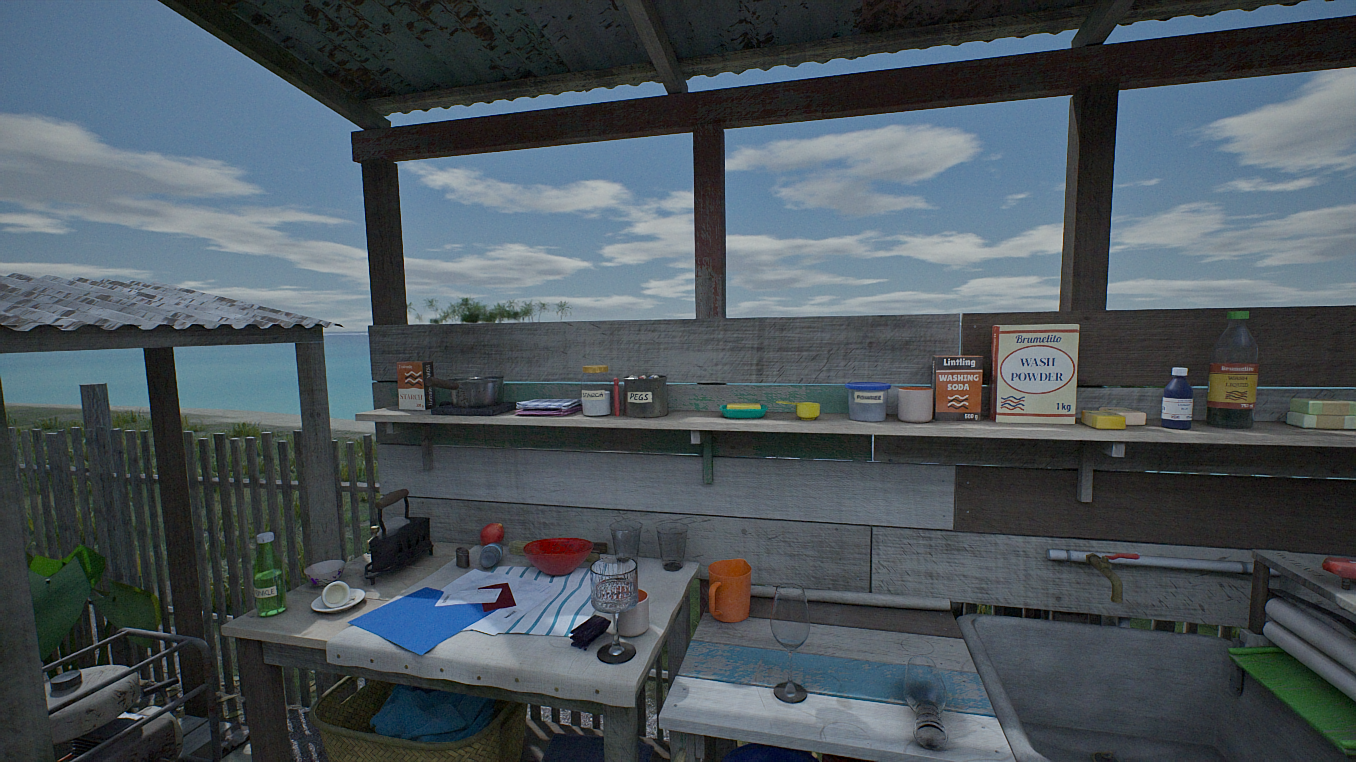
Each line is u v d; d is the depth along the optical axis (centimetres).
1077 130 142.5
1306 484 136.0
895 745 107.2
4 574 102.5
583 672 118.7
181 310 179.0
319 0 145.6
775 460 165.4
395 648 129.2
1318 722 107.8
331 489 208.4
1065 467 147.8
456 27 156.5
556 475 182.5
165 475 221.2
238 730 207.8
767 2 144.1
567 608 142.5
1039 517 150.4
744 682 126.9
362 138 190.2
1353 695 106.9
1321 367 133.0
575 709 123.1
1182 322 138.5
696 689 124.7
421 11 148.5
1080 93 141.0
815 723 113.4
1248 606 141.4
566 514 183.1
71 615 205.2
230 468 657.3
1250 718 130.1
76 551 227.4
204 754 199.1
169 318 160.8
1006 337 138.3
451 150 183.0
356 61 172.2
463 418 166.3
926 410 140.5
